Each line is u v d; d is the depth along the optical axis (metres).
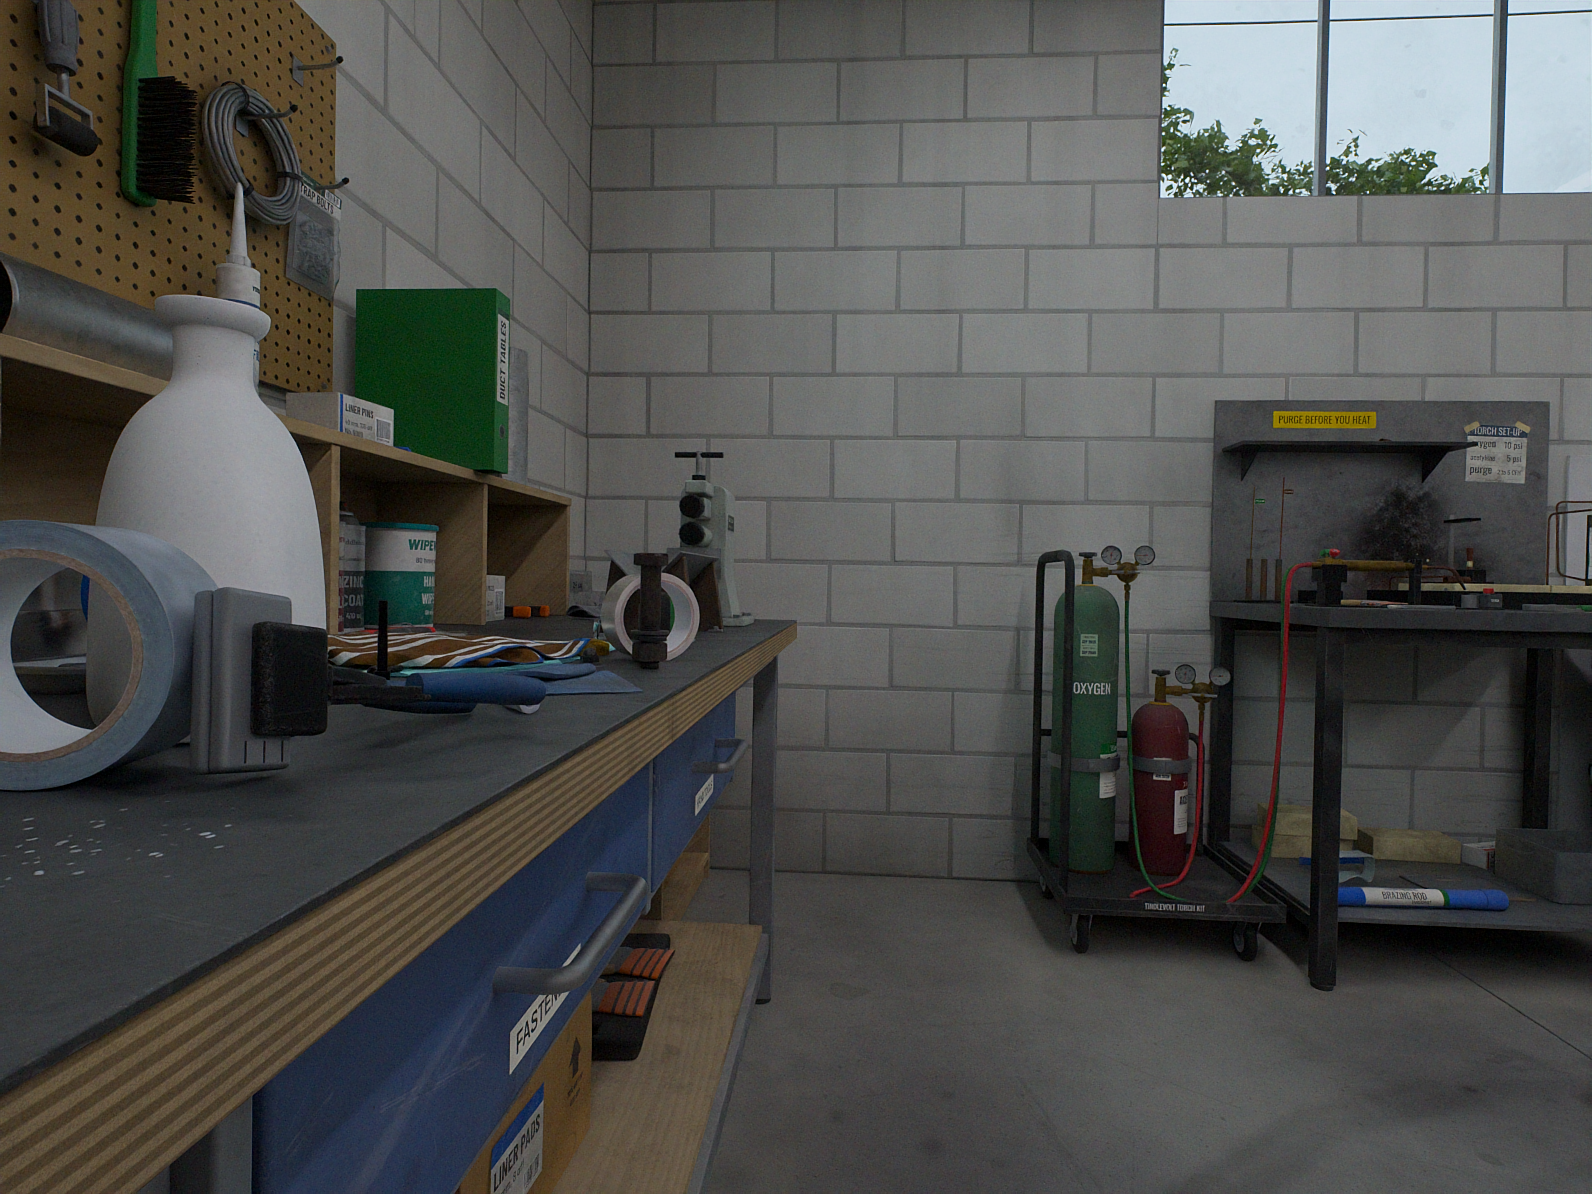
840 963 2.132
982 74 2.725
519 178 2.248
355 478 1.489
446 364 1.488
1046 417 2.721
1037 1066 1.691
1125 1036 1.810
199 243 1.155
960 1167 1.394
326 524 1.101
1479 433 2.608
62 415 0.932
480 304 1.482
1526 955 2.254
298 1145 0.274
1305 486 2.647
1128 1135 1.483
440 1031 0.367
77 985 0.183
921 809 2.763
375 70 1.587
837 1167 1.389
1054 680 2.467
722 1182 1.349
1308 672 2.675
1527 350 2.619
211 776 0.370
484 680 0.480
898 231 2.748
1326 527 2.644
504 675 0.497
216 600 0.357
